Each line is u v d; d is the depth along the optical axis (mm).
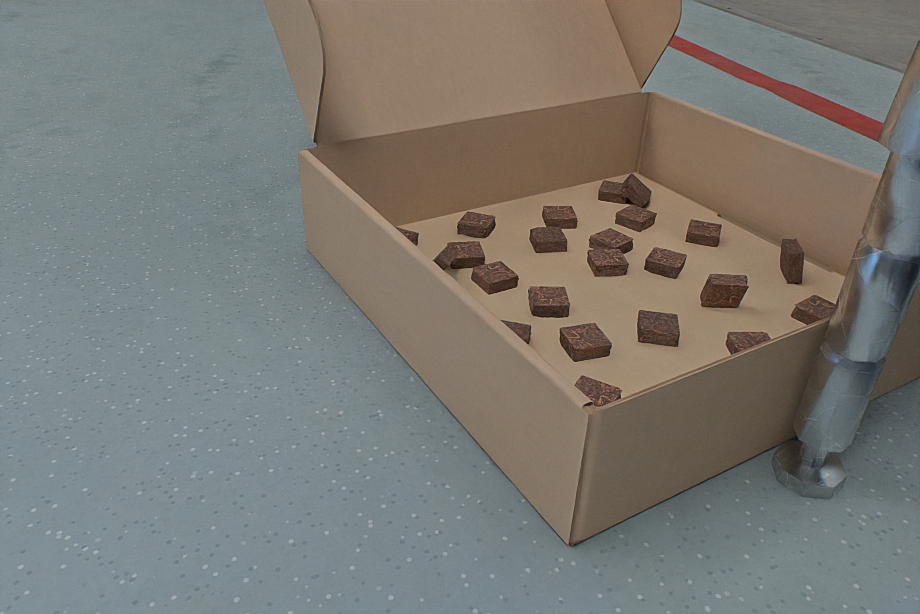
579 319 471
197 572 307
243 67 936
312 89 483
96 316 461
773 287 512
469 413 373
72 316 460
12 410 387
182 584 302
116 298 479
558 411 300
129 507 335
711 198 613
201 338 445
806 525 338
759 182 569
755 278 522
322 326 459
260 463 359
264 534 324
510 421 338
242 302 479
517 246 552
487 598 300
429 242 553
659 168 654
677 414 314
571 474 304
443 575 309
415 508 339
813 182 530
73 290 485
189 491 343
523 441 332
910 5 1405
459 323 357
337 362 429
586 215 600
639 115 650
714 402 326
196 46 1013
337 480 352
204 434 375
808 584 311
